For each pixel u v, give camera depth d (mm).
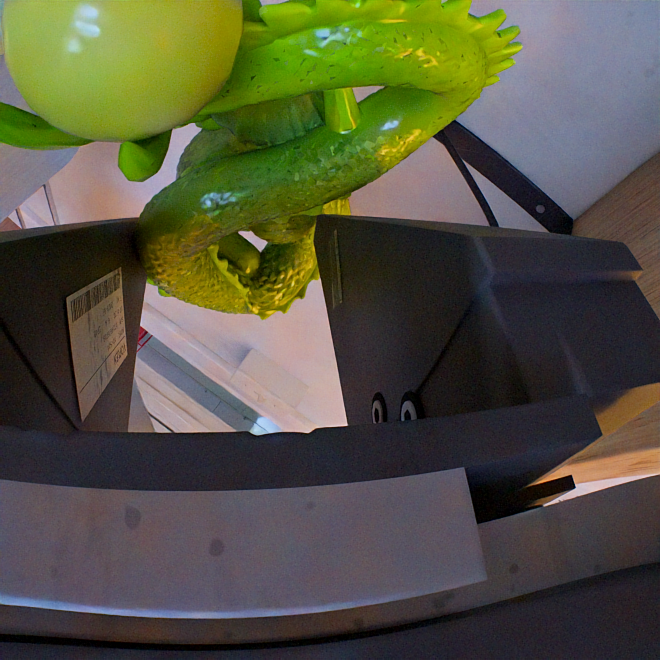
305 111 86
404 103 80
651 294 157
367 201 386
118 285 92
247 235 523
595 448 141
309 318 581
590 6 179
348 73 55
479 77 64
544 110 238
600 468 140
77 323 66
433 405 55
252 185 86
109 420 81
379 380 76
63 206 768
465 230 55
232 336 758
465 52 57
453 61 57
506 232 54
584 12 183
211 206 87
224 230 92
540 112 241
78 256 68
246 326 700
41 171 395
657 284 157
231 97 60
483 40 58
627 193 218
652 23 169
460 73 59
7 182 357
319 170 87
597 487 226
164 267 103
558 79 218
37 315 52
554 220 284
